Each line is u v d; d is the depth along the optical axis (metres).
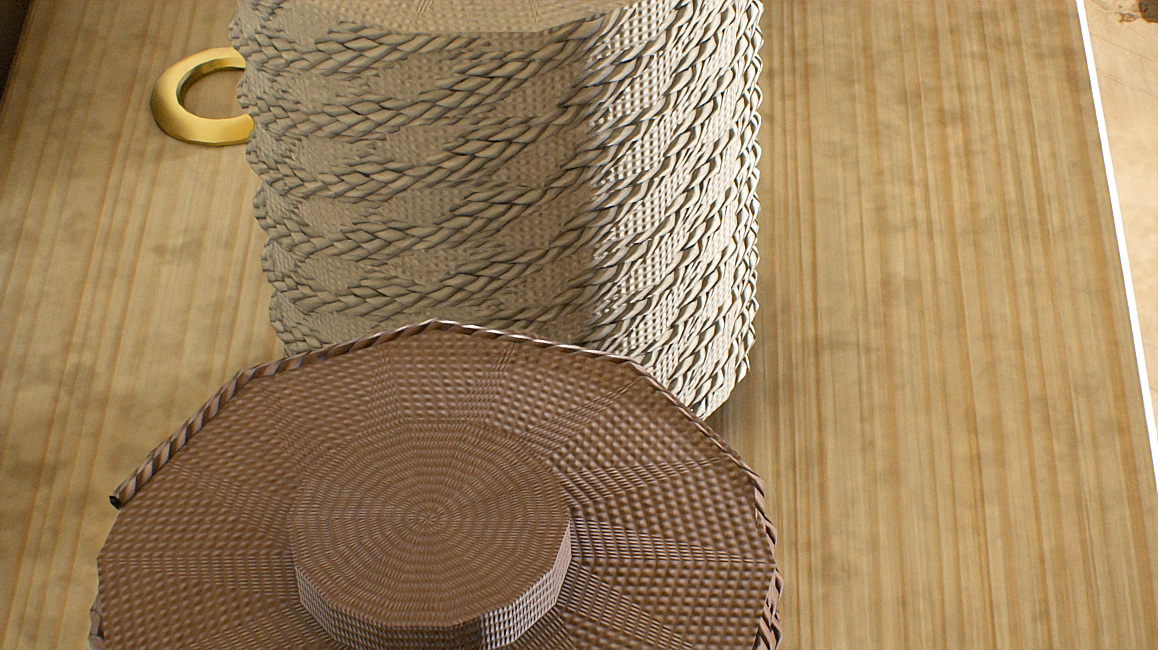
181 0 0.502
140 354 0.435
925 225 0.451
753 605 0.286
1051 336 0.431
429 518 0.287
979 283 0.441
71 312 0.443
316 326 0.395
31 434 0.423
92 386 0.430
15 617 0.396
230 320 0.440
